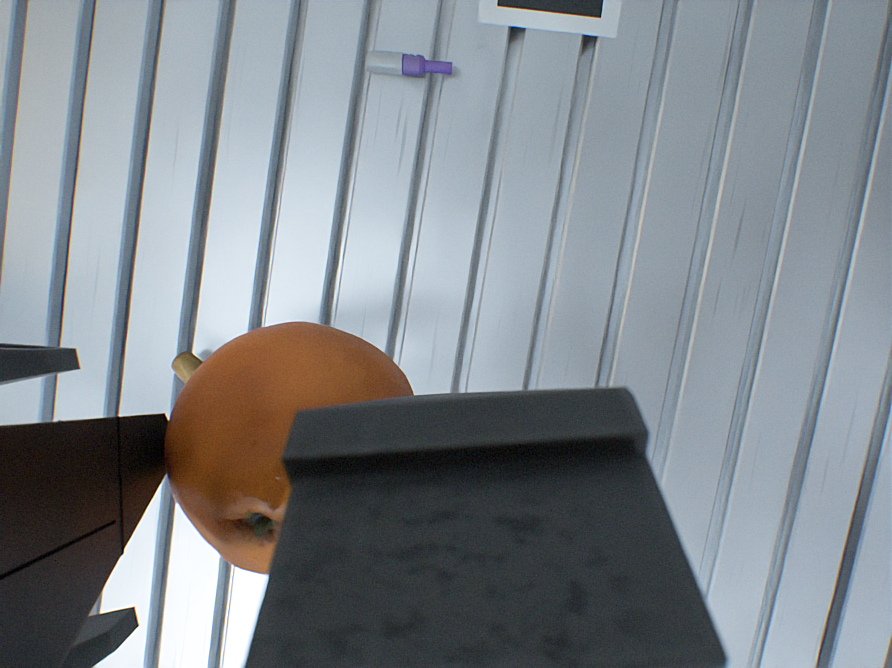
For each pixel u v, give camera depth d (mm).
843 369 354
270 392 113
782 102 342
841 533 363
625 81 344
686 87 343
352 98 352
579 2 341
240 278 363
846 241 358
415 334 362
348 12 347
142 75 355
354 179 356
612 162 349
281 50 350
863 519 364
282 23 349
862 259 348
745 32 344
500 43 345
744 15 350
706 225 360
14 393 375
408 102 350
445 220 355
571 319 358
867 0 335
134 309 367
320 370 117
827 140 343
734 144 345
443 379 364
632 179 350
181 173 359
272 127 354
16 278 368
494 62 346
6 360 115
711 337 356
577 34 343
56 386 374
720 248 351
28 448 91
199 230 370
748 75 341
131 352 370
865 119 341
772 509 364
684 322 367
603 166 349
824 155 344
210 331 367
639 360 358
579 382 361
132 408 373
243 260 362
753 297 353
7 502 86
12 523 87
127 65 354
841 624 369
